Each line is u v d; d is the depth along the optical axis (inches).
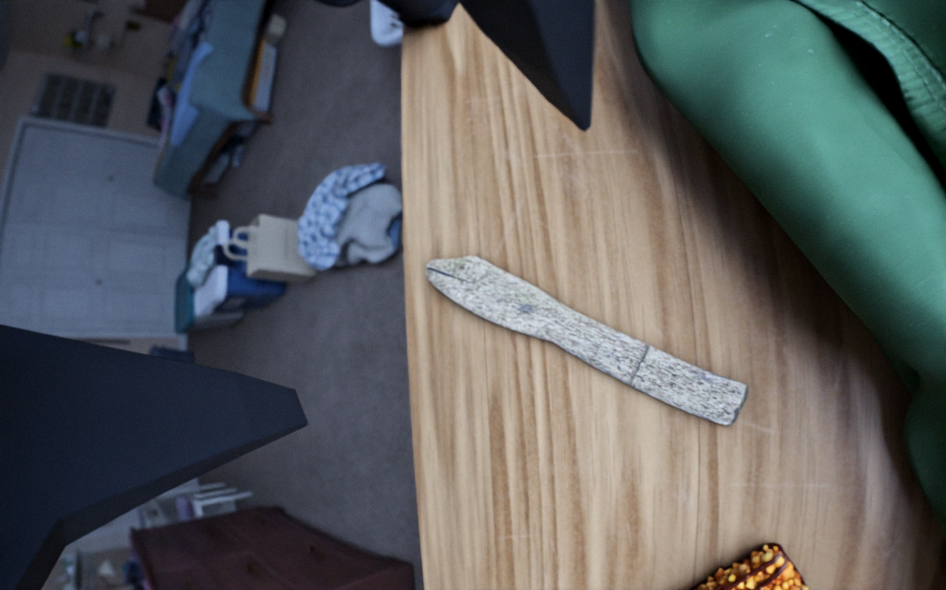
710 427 5.60
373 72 59.49
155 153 136.26
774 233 4.78
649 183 5.94
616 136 6.20
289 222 67.21
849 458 4.27
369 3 60.88
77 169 111.68
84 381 2.42
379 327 59.15
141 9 88.93
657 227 5.94
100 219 121.80
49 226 106.17
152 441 2.59
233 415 3.15
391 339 57.39
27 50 81.71
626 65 5.87
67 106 101.82
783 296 4.79
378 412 60.19
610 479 6.72
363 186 53.49
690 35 3.87
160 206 140.90
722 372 5.45
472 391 8.66
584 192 6.71
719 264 5.36
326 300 69.20
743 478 5.28
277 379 84.66
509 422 8.07
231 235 69.52
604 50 6.09
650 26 4.16
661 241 5.92
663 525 6.11
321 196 54.35
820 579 4.46
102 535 116.72
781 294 4.81
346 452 66.81
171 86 88.69
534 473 7.74
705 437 5.66
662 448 6.11
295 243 68.19
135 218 133.10
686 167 5.50
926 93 2.38
